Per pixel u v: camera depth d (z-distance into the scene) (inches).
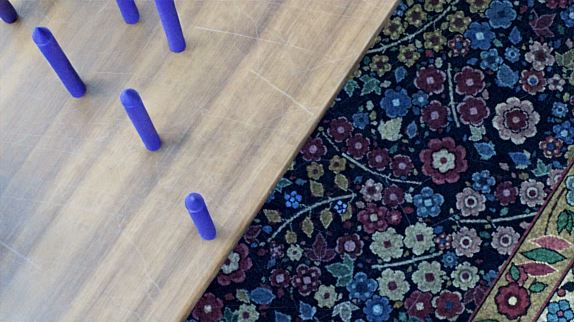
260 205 27.43
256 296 55.74
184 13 27.71
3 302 26.78
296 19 27.71
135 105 23.24
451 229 56.19
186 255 26.96
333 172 56.53
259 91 27.48
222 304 55.67
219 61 27.56
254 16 27.71
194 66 27.54
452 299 55.76
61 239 26.98
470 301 55.75
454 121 56.88
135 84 27.48
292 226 56.18
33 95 27.42
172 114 27.39
